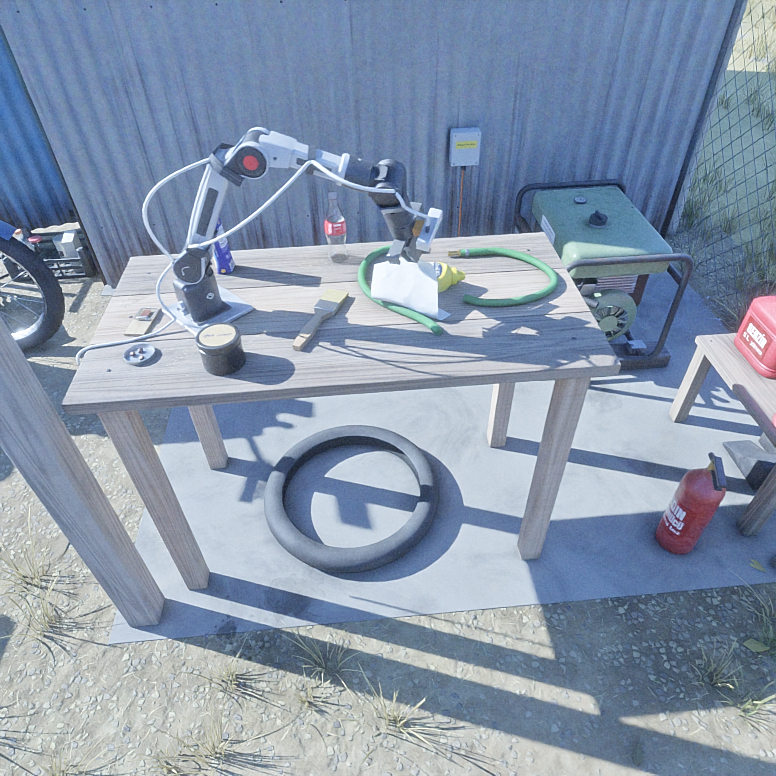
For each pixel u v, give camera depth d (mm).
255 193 2540
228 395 1130
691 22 2249
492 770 1325
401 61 2248
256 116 2324
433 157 2516
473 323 1276
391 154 2473
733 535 1758
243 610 1612
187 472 1974
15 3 2012
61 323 2414
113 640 1556
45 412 1093
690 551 1721
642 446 2023
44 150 2990
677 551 1699
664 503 1847
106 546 1318
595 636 1544
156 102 2262
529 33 2213
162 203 2542
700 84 2394
